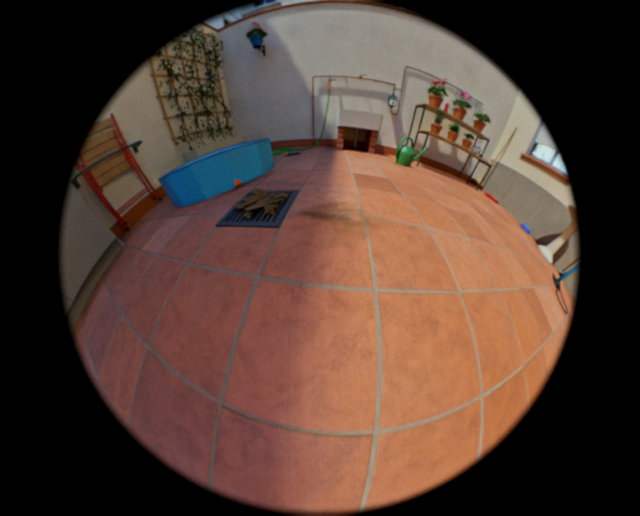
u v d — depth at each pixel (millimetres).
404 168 954
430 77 504
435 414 82
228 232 345
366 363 157
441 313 193
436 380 119
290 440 81
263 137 1514
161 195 717
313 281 250
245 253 293
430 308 203
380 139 1388
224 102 947
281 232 339
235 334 180
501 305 170
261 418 100
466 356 129
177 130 609
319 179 594
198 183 443
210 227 368
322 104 1123
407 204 462
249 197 442
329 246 307
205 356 147
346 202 443
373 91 888
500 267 252
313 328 195
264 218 390
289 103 1122
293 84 908
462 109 551
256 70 697
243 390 124
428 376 127
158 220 457
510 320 136
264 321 199
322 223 363
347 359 163
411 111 960
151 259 277
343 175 646
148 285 214
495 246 326
